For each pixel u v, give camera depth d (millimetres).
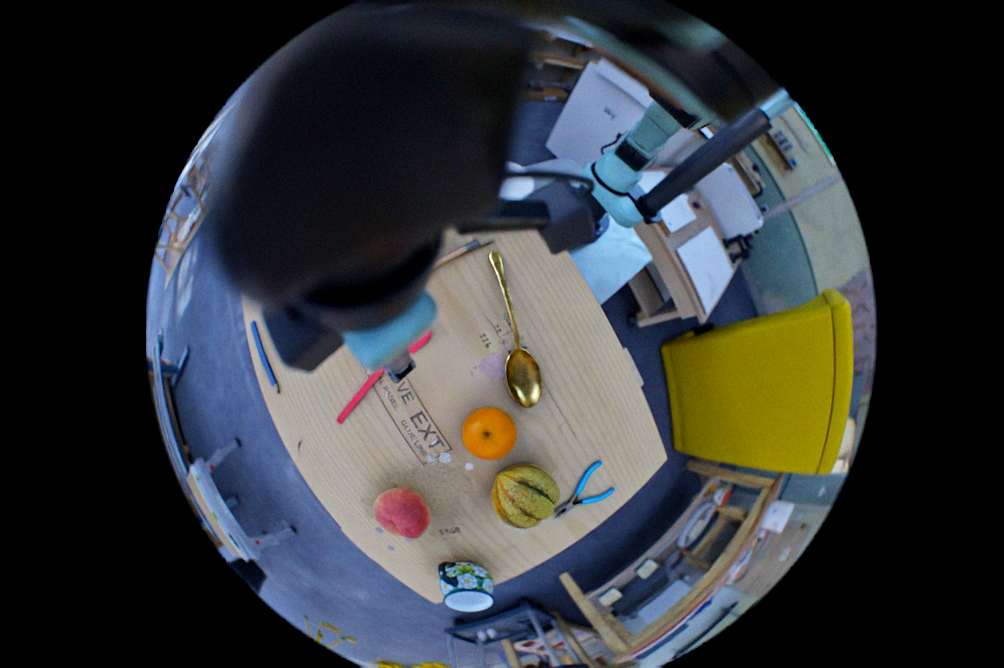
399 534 199
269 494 598
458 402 314
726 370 855
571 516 321
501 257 354
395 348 67
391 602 627
